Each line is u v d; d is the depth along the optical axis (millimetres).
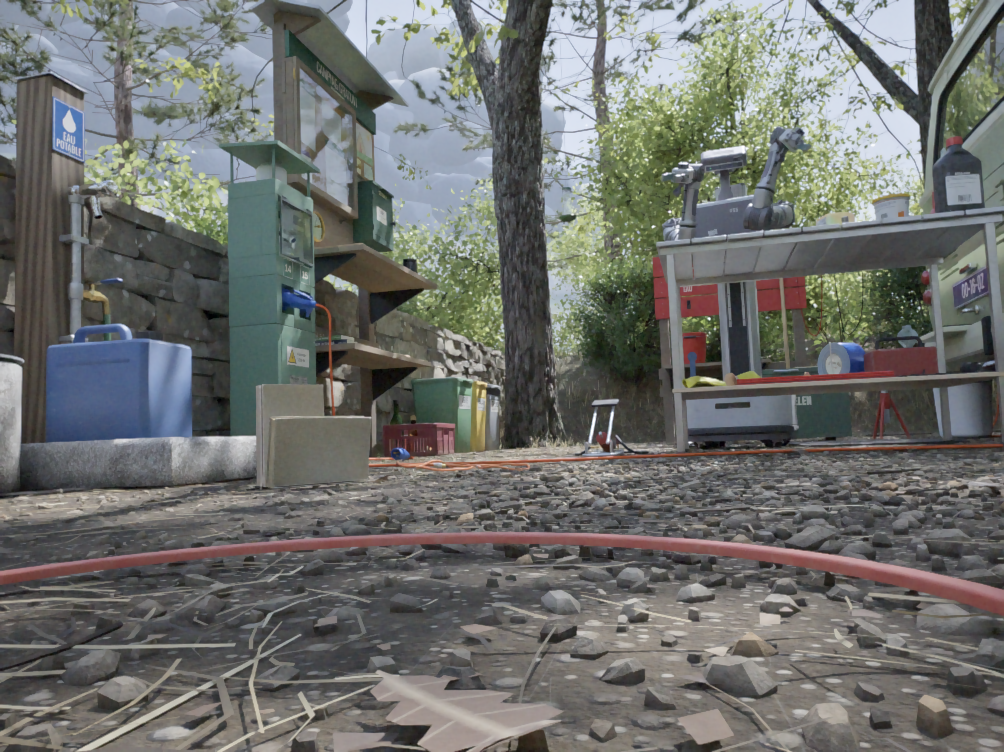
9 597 411
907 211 2142
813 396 4100
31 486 1646
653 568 400
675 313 2256
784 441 3100
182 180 6786
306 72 3369
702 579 382
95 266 2404
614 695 223
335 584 420
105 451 1603
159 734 206
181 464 1589
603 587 384
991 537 496
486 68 6640
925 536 479
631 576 382
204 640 306
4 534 744
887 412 3787
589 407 6986
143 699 233
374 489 1242
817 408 4091
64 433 1710
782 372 4146
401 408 4776
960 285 3328
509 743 192
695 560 450
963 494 849
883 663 242
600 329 6940
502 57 6195
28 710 230
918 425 5904
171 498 1221
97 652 265
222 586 395
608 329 6910
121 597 375
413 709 190
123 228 2549
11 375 1503
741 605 334
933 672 231
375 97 4104
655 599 352
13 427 1505
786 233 2172
